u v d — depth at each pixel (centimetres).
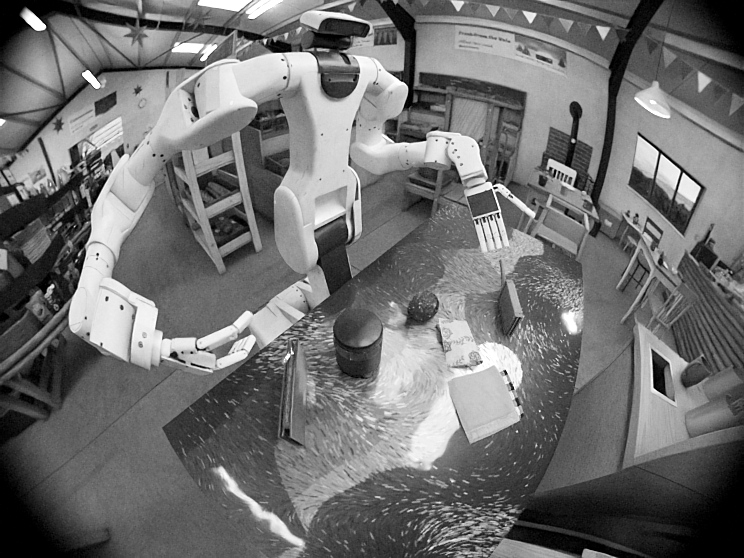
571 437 40.7
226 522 42.6
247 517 20.3
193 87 26.9
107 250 21.6
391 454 36.4
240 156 150.5
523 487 25.2
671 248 156.9
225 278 176.4
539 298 67.4
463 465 33.2
